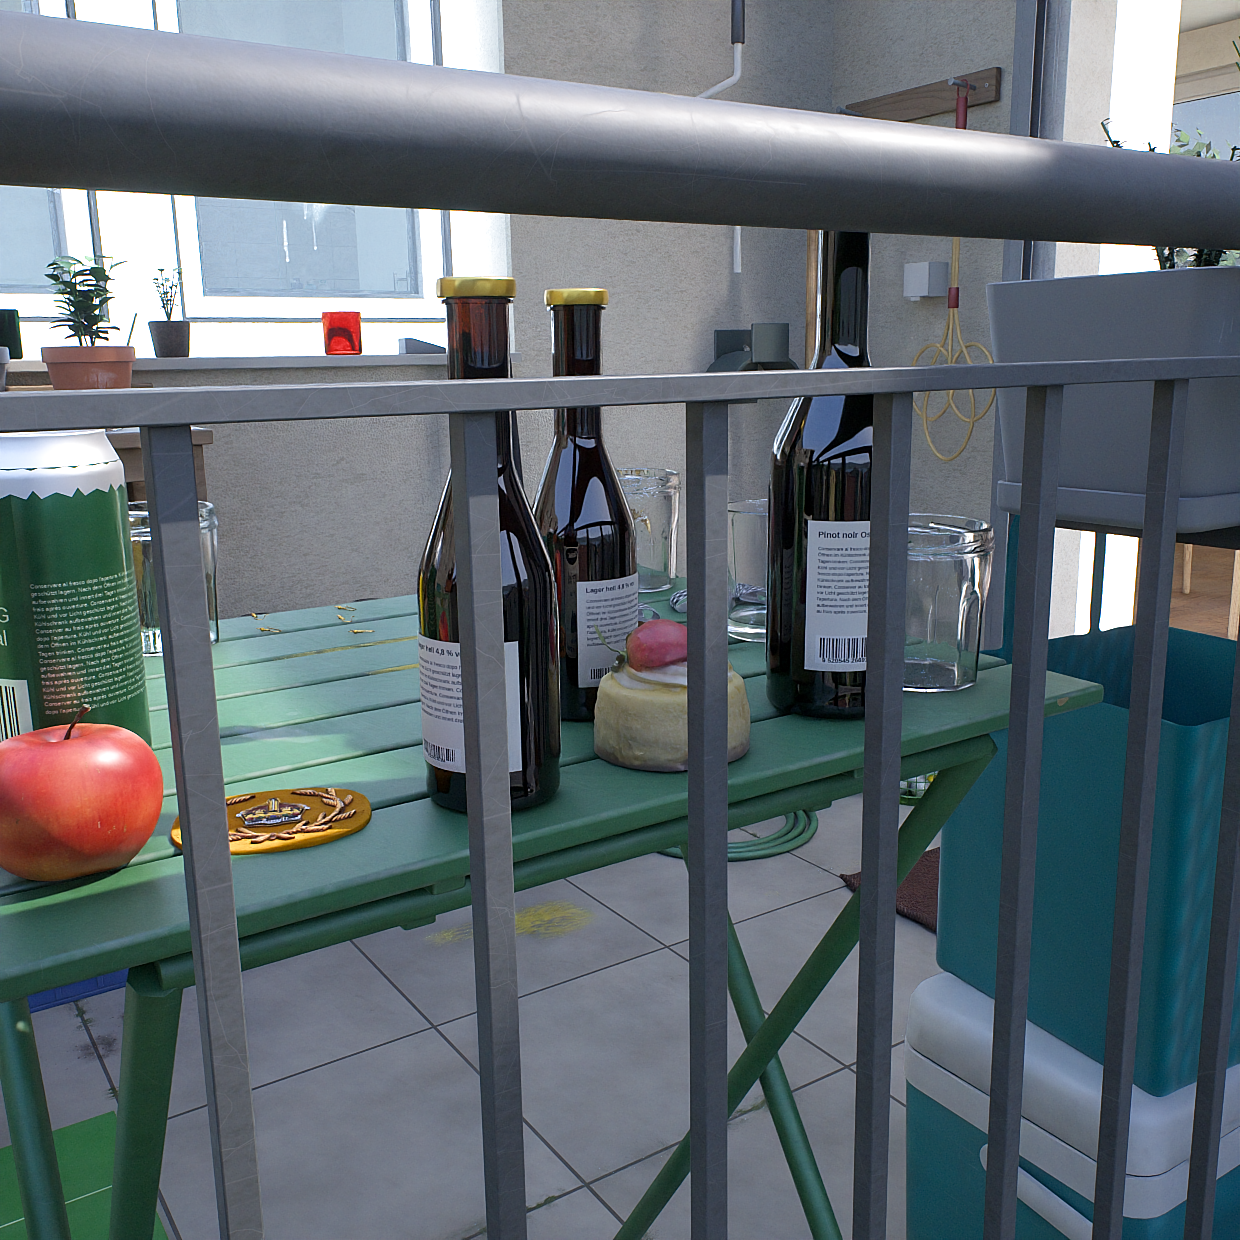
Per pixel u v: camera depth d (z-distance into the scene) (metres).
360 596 2.270
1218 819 0.916
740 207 0.433
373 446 2.235
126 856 0.479
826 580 0.642
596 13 2.336
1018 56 2.210
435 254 2.400
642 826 0.549
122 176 0.325
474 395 0.386
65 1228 0.719
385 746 0.630
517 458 2.300
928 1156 1.109
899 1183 1.360
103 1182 1.380
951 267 2.407
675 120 0.406
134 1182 0.556
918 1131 1.115
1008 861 0.610
